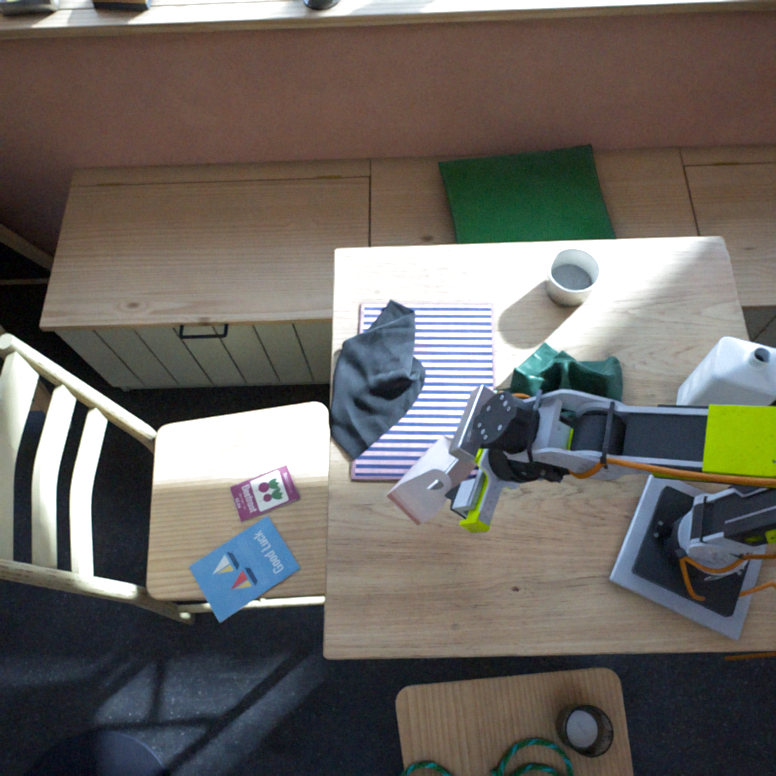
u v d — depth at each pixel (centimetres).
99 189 167.0
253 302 152.9
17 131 159.0
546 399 72.7
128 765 155.3
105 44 138.1
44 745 159.0
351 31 136.4
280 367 178.1
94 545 177.4
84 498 120.5
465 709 118.8
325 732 158.5
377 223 160.6
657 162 165.5
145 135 160.9
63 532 179.0
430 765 114.7
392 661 164.2
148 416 191.5
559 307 117.0
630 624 96.3
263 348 168.3
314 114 155.9
